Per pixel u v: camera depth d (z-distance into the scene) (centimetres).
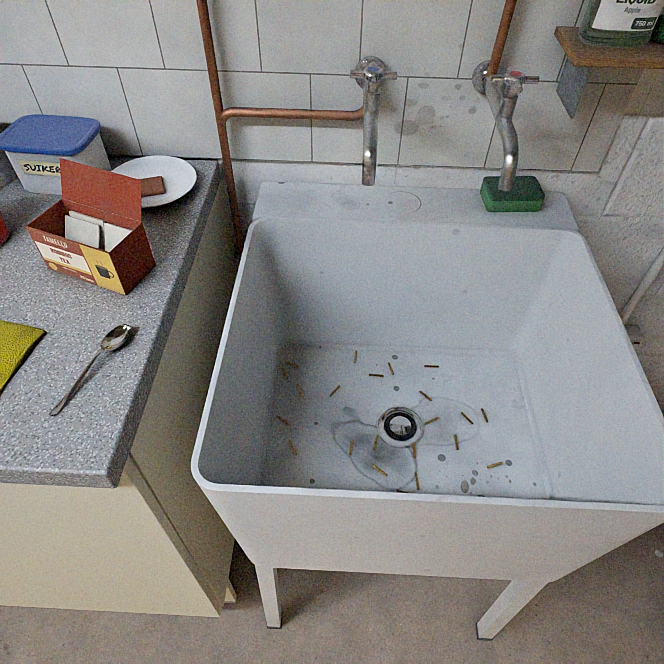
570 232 86.2
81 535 74.9
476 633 122.3
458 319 102.2
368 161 65.5
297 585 129.2
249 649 120.0
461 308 100.1
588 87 79.7
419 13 73.1
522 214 89.1
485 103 82.3
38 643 120.3
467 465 91.6
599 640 122.1
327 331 106.4
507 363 106.8
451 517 59.2
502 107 67.7
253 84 81.7
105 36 77.3
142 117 86.7
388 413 98.4
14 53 79.8
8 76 82.5
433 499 55.4
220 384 66.9
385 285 96.8
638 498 64.9
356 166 92.9
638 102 82.0
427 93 81.5
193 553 86.5
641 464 64.9
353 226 87.8
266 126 86.9
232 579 129.9
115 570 87.6
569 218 88.5
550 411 91.1
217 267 94.4
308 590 128.5
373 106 68.0
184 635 121.7
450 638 122.0
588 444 77.7
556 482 86.7
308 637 121.8
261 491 55.8
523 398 101.1
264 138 88.5
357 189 93.4
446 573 79.9
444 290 97.0
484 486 89.1
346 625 123.5
